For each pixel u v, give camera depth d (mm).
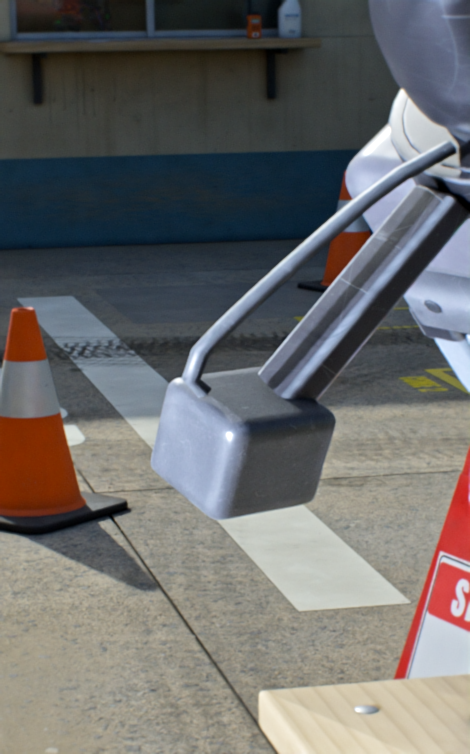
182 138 9126
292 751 1027
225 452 374
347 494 4516
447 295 445
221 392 383
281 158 9240
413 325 6833
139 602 3724
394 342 6501
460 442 5029
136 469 4782
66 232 9115
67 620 3621
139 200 9150
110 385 5827
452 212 390
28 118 8964
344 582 3832
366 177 427
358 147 9303
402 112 414
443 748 1006
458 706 1066
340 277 394
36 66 8890
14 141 8975
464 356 477
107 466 4817
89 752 2983
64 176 9055
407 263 389
